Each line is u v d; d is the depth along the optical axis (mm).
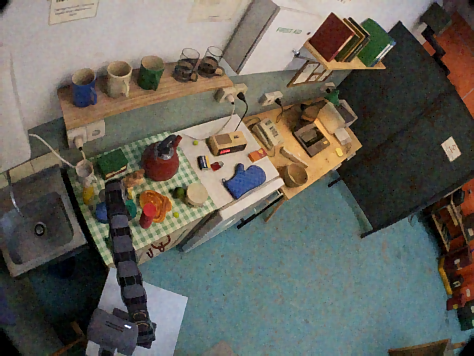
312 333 2036
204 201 1206
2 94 373
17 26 367
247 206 1420
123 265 560
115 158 1098
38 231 920
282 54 1098
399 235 3348
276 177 1635
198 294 1839
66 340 1184
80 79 650
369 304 2480
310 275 2353
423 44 3167
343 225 2879
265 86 1626
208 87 947
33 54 482
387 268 2893
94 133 944
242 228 2297
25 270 713
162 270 1814
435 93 1779
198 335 1663
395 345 2324
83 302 1408
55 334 1134
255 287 2065
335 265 2544
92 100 689
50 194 938
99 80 746
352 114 2303
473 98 2769
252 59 1006
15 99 441
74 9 467
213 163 1423
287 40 1008
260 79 1501
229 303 1902
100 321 378
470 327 2962
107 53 693
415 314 2742
